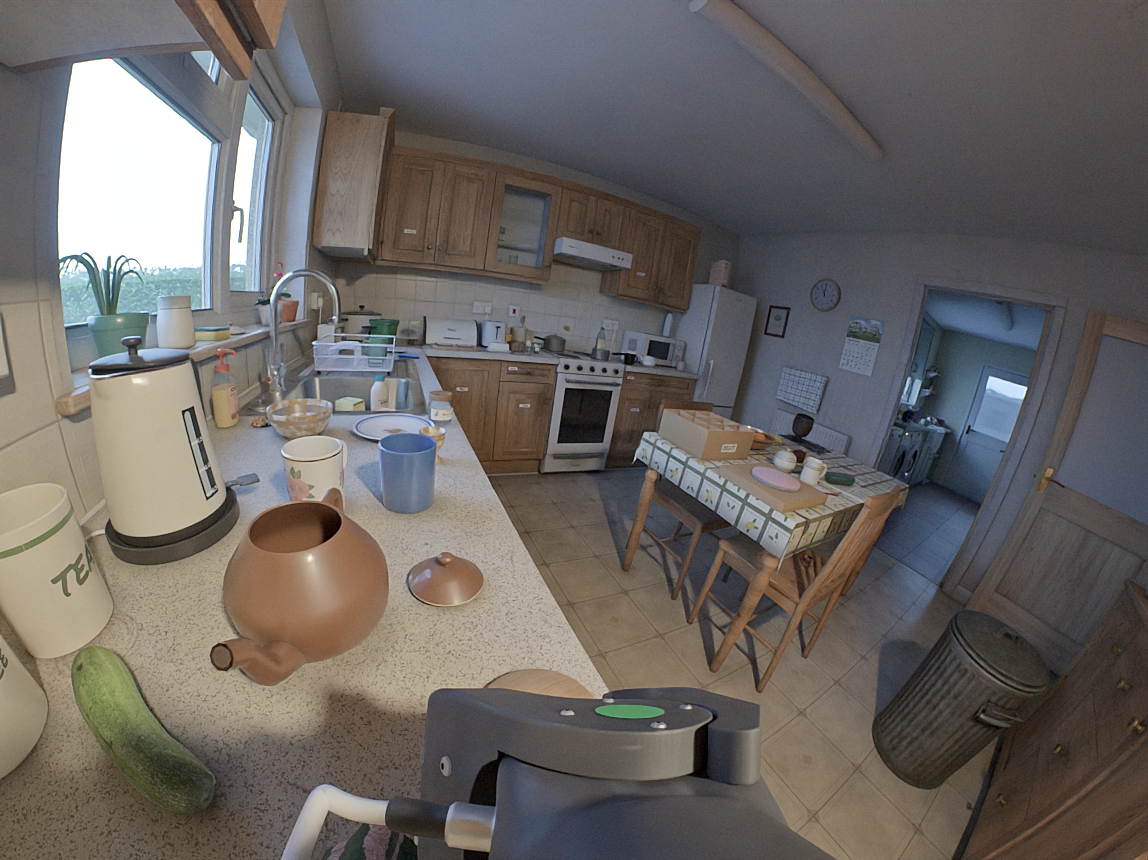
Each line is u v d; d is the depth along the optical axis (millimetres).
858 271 2343
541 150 2304
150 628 218
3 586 114
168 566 290
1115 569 745
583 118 1772
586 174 2656
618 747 62
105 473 250
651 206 2962
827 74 898
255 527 252
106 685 131
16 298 173
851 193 1760
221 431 637
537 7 914
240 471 509
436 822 60
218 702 189
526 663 298
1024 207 952
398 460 459
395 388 1298
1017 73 416
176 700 175
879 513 938
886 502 932
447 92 1568
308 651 217
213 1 119
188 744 152
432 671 274
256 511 424
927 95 739
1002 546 1375
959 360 3939
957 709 644
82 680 123
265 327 1098
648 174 2451
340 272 2281
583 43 1108
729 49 960
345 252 1789
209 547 337
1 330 150
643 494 1711
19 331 184
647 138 1888
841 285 2503
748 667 1299
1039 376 1228
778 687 1194
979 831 424
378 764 190
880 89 841
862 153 1218
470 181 2124
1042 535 1160
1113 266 727
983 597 1442
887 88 817
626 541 2149
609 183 2751
